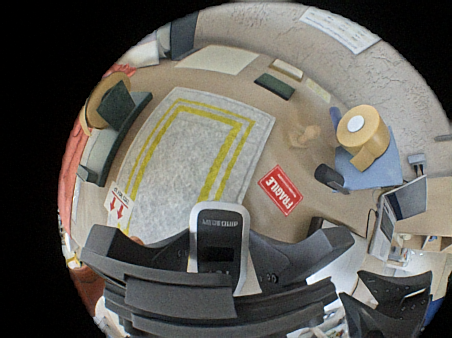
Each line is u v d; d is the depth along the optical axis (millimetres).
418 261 1442
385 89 151
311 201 234
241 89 190
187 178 161
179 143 155
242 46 191
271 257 86
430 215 244
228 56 174
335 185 193
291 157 221
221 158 178
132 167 126
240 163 188
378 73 114
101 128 53
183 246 98
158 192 145
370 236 333
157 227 143
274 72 219
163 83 128
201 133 167
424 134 147
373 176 159
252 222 195
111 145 88
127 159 120
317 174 228
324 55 164
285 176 215
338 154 252
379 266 402
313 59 197
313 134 171
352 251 231
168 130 146
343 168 231
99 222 93
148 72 98
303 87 249
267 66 213
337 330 1436
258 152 198
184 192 160
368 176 170
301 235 225
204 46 143
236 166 186
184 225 159
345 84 241
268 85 199
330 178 212
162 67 113
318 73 248
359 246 242
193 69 149
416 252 1638
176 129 151
